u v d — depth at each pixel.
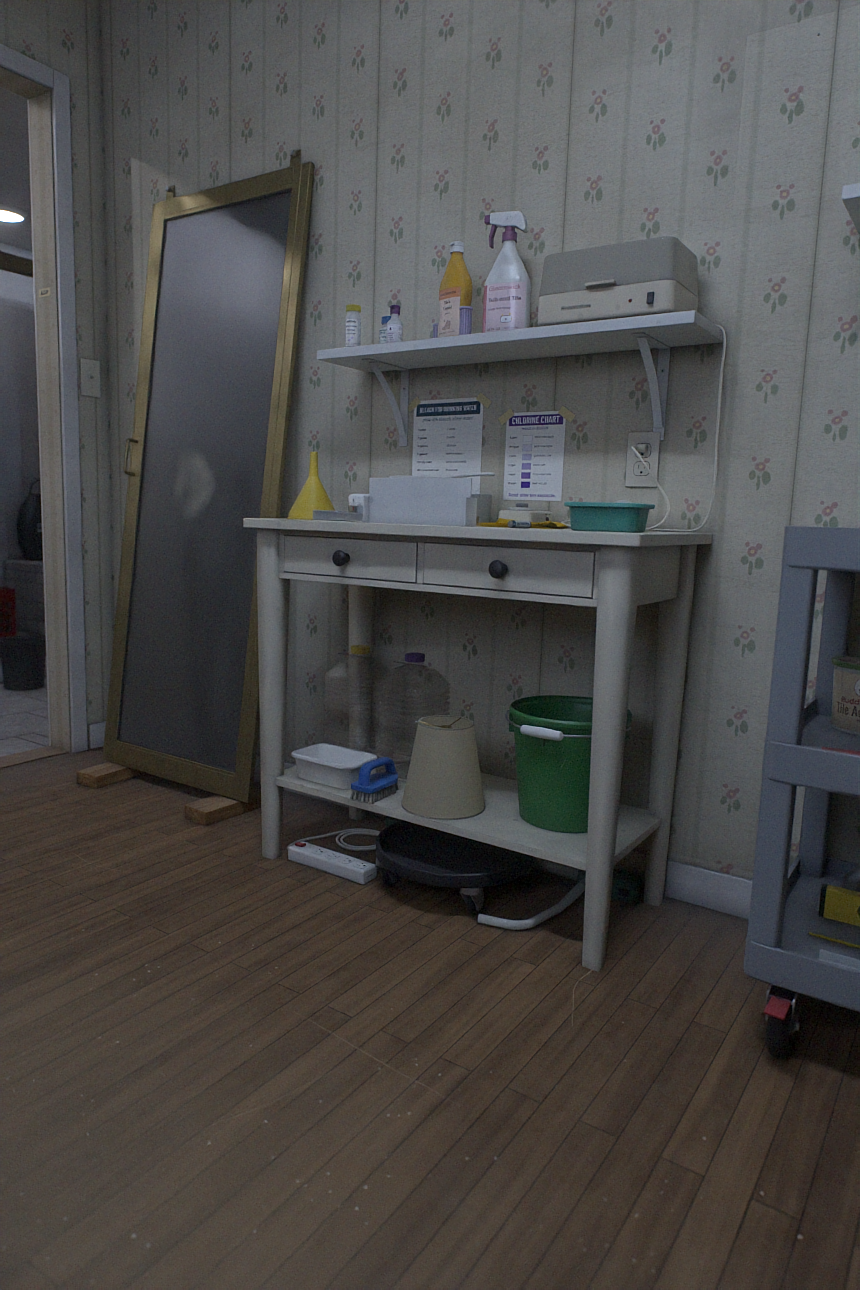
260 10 2.271
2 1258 0.930
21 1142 1.099
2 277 4.913
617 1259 0.953
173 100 2.488
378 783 1.854
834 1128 1.171
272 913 1.744
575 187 1.837
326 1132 1.134
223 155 2.400
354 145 2.147
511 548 1.572
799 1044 1.358
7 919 1.684
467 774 1.762
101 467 2.800
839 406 1.595
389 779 1.884
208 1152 1.092
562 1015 1.418
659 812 1.801
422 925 1.713
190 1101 1.185
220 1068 1.257
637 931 1.716
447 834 1.984
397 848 1.892
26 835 2.111
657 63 1.714
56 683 2.822
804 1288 0.924
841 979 1.232
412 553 1.698
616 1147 1.123
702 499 1.754
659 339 1.687
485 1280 0.922
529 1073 1.267
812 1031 1.394
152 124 2.547
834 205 1.565
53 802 2.350
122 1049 1.293
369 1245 0.961
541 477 1.952
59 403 2.654
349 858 1.948
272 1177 1.055
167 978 1.492
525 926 1.698
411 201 2.071
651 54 1.719
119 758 2.576
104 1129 1.127
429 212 2.046
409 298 2.103
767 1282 0.930
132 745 2.545
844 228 1.560
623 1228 0.995
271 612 1.917
